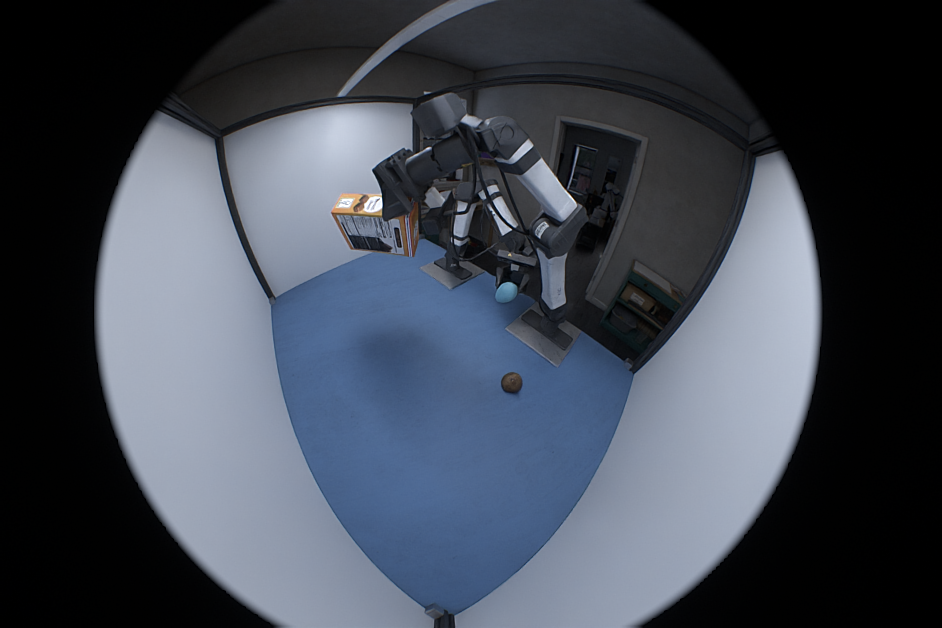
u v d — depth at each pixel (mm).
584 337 672
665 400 271
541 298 592
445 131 214
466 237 803
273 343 565
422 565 190
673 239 1185
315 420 411
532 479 347
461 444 415
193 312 156
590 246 3787
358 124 586
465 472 366
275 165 456
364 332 647
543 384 537
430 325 688
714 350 172
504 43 759
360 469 345
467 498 320
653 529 68
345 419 430
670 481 112
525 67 1144
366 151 702
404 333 656
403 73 1169
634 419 354
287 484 198
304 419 405
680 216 1021
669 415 226
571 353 619
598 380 538
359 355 579
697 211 839
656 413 276
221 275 300
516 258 601
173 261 102
